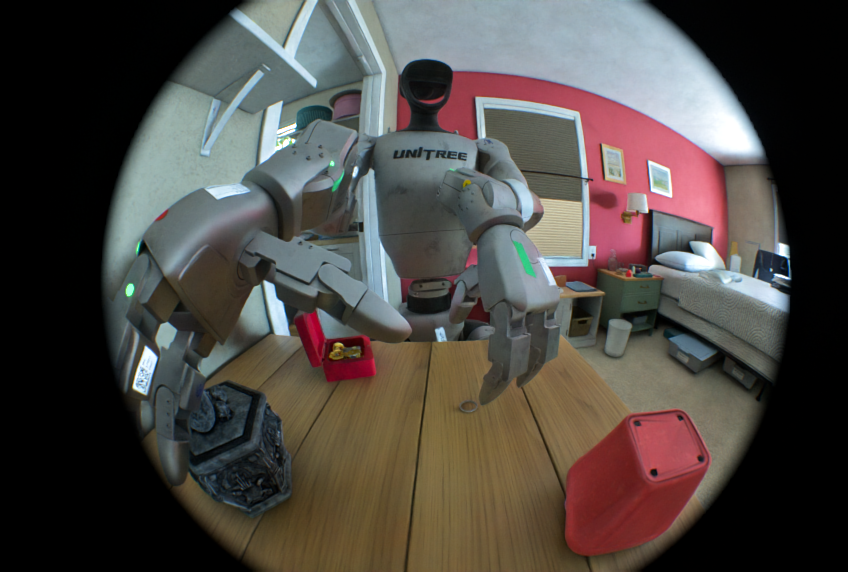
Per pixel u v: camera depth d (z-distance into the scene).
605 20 0.525
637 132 1.611
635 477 0.058
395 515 0.112
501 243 0.194
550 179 1.809
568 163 1.771
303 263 0.101
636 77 0.993
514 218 0.215
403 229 0.406
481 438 0.195
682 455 0.052
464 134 1.723
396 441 0.192
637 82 1.056
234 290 0.087
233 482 0.065
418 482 0.146
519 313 0.180
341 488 0.129
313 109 1.351
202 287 0.060
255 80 0.177
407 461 0.168
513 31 0.940
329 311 0.120
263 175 0.092
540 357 0.211
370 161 0.401
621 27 0.515
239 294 0.094
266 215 0.093
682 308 1.334
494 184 0.223
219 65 0.103
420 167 0.377
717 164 1.527
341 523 0.096
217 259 0.066
